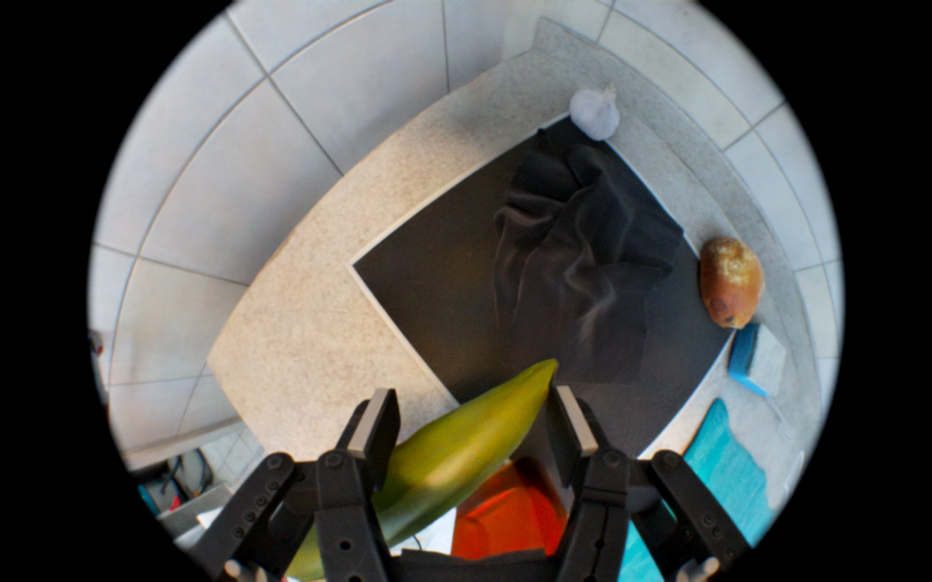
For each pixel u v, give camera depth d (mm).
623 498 50
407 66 246
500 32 280
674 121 217
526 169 231
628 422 222
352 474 62
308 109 202
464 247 238
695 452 210
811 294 160
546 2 193
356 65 197
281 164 229
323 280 238
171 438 272
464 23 229
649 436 220
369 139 311
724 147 191
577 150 234
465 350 229
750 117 128
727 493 203
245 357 230
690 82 164
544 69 267
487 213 241
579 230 220
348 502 53
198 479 990
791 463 201
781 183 141
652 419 222
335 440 223
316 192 309
